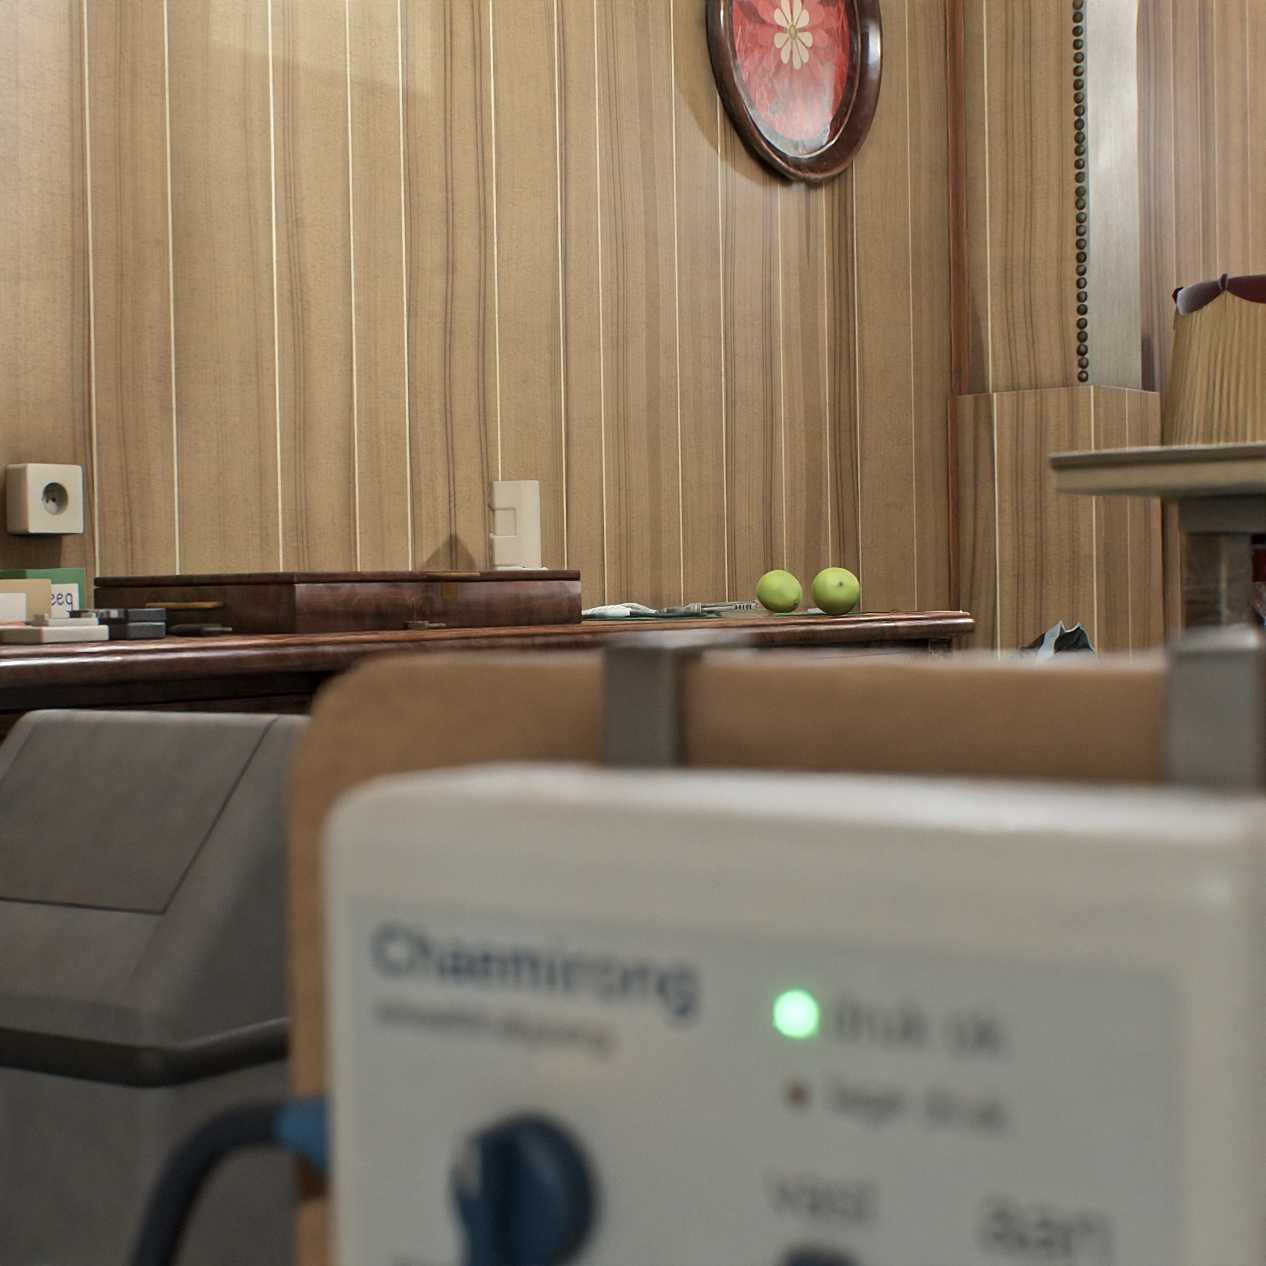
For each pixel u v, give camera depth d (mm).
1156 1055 490
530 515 3182
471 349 3378
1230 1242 484
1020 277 4465
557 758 716
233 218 3002
